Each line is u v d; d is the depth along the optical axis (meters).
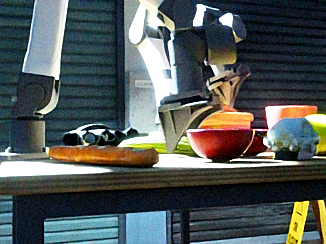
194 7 0.824
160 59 1.339
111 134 0.992
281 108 0.933
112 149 0.589
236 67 1.166
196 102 0.821
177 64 0.828
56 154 0.687
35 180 0.488
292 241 2.983
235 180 0.563
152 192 0.550
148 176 0.528
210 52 0.830
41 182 0.489
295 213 3.047
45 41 0.818
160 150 0.844
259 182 0.577
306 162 0.619
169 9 0.822
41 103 0.805
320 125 0.767
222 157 0.647
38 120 0.818
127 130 1.029
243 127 1.029
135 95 3.071
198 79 0.825
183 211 1.764
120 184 0.517
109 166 0.592
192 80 0.819
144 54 1.371
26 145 0.803
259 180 0.574
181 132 0.815
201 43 0.829
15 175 0.483
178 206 0.560
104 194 0.532
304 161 0.643
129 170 0.523
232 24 1.119
